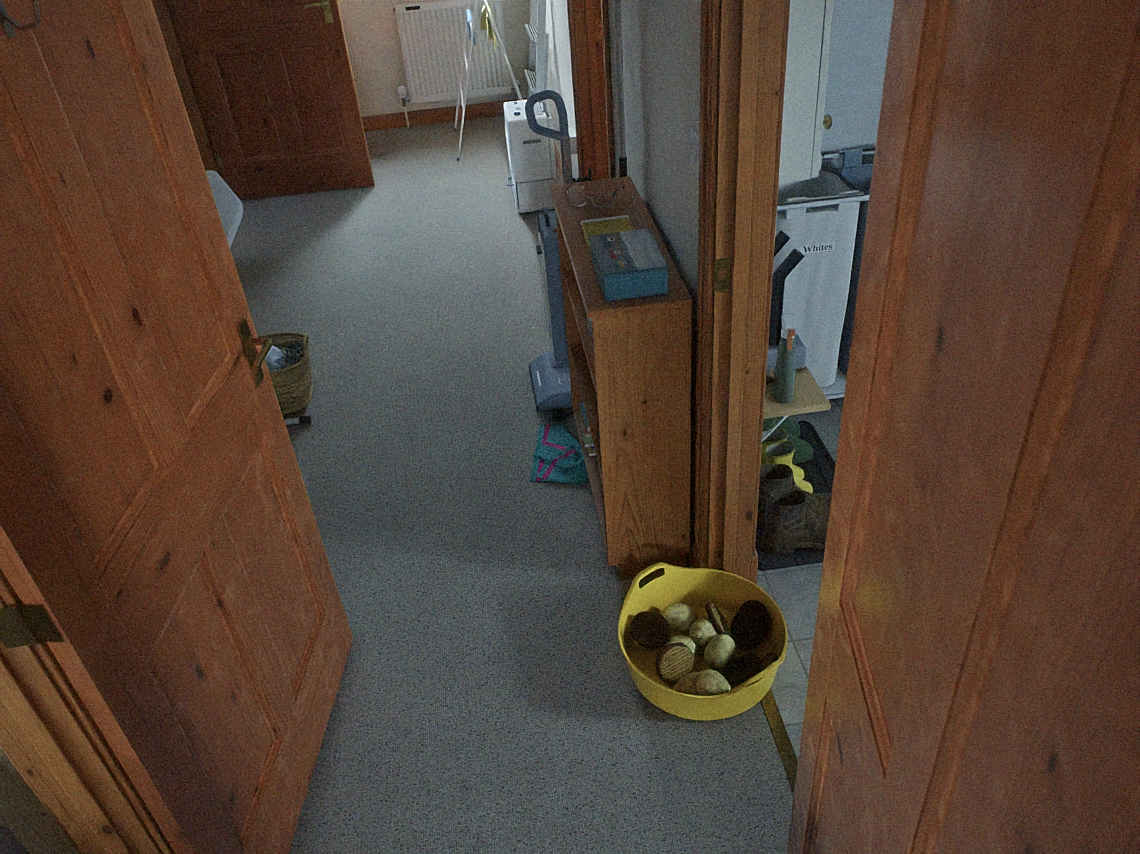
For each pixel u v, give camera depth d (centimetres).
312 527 226.9
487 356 372.7
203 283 176.5
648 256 217.0
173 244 165.7
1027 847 66.6
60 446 131.8
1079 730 57.9
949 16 77.5
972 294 74.2
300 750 214.7
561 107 287.2
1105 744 54.7
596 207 260.2
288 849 205.9
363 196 522.8
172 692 160.5
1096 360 54.3
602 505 281.1
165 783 154.9
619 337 218.4
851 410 112.8
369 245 468.3
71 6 137.6
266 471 203.4
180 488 163.0
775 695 231.2
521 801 213.0
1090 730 56.5
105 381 143.3
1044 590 62.4
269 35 480.7
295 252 468.2
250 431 192.8
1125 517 51.6
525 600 263.5
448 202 506.3
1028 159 60.0
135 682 146.8
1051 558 61.2
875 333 100.2
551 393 333.9
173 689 160.9
